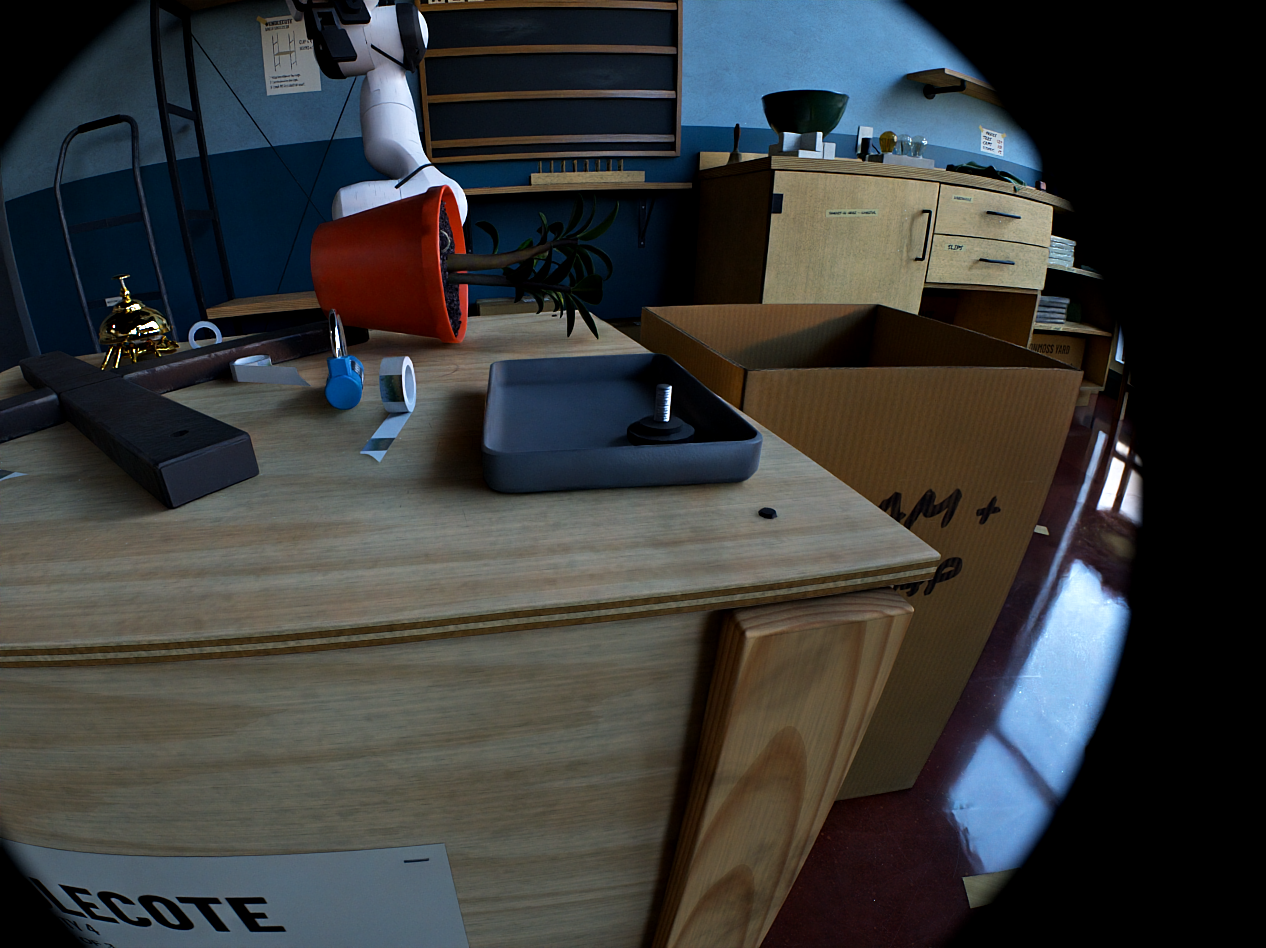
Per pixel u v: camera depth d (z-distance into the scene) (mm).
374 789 221
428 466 283
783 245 1679
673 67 1914
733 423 271
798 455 274
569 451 236
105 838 225
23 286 2055
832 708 202
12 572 205
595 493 246
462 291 605
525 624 181
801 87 1972
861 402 437
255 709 194
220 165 1954
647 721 218
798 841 248
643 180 1961
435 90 1900
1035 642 913
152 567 206
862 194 1617
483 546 210
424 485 262
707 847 238
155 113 1837
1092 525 1252
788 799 228
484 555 205
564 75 1908
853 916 557
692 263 2270
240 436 268
